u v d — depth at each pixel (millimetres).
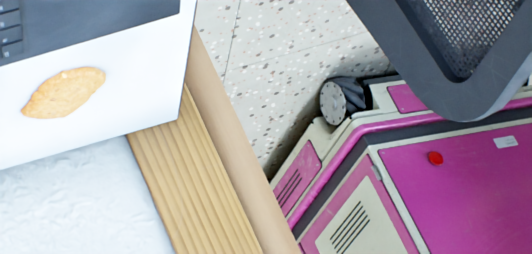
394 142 2738
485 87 760
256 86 2727
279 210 1084
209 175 1078
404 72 802
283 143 3005
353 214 2774
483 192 2744
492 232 2689
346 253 2816
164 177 1071
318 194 2898
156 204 1060
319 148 2840
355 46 2753
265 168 3079
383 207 2682
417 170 2712
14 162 1052
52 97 981
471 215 2695
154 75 1025
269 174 3116
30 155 1052
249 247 1050
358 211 2757
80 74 972
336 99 2789
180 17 971
